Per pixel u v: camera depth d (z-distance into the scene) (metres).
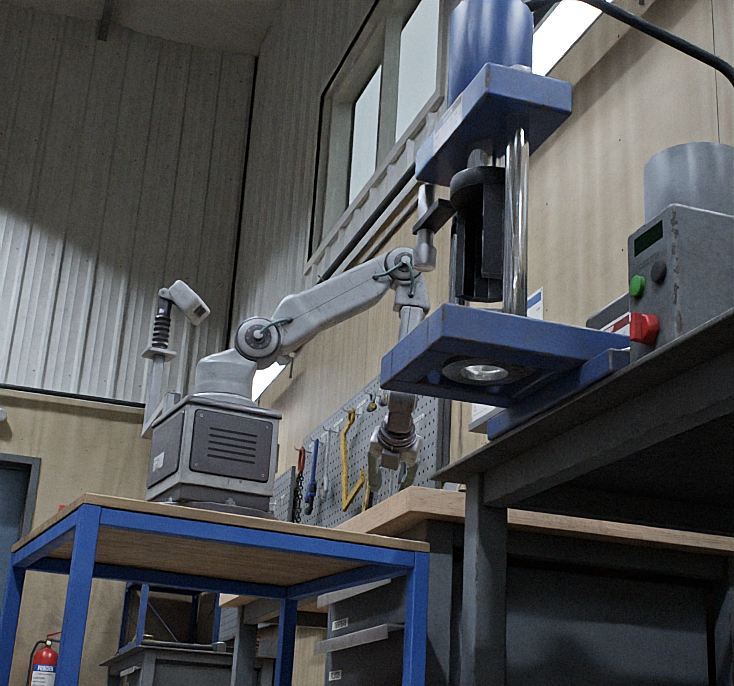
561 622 2.015
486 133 1.527
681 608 2.097
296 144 6.922
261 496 1.877
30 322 7.691
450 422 3.670
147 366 7.832
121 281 7.974
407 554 1.770
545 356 1.373
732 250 1.292
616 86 3.032
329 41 6.527
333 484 4.816
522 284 1.398
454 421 3.745
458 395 1.534
